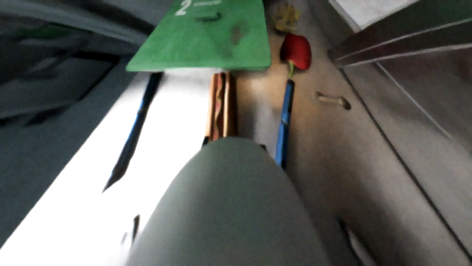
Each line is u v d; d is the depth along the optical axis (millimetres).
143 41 755
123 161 231
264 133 215
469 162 137
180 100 273
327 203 176
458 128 135
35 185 907
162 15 612
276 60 291
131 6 553
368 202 175
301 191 181
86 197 226
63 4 468
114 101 1094
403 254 163
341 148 196
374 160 190
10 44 652
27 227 229
